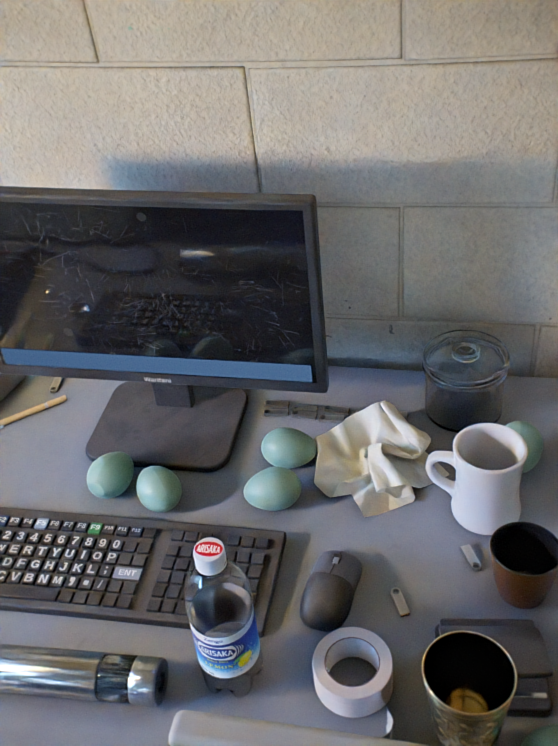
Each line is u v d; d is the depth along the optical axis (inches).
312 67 48.15
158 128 52.05
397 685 41.49
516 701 39.83
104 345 52.18
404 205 52.20
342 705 40.07
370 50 46.93
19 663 41.96
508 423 53.39
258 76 48.94
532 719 39.87
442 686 37.36
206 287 48.07
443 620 42.03
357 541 47.76
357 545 47.56
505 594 43.52
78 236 47.59
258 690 41.91
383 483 49.46
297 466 51.48
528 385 55.72
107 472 50.26
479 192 50.71
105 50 49.77
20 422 57.42
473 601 44.43
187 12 47.58
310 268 46.02
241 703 41.52
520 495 49.19
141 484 49.58
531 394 55.09
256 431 54.79
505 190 50.35
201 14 47.50
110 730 41.21
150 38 48.84
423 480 50.43
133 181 54.59
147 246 47.12
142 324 50.60
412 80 47.49
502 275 53.78
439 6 45.03
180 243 46.59
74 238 47.73
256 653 40.73
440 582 45.40
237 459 53.13
